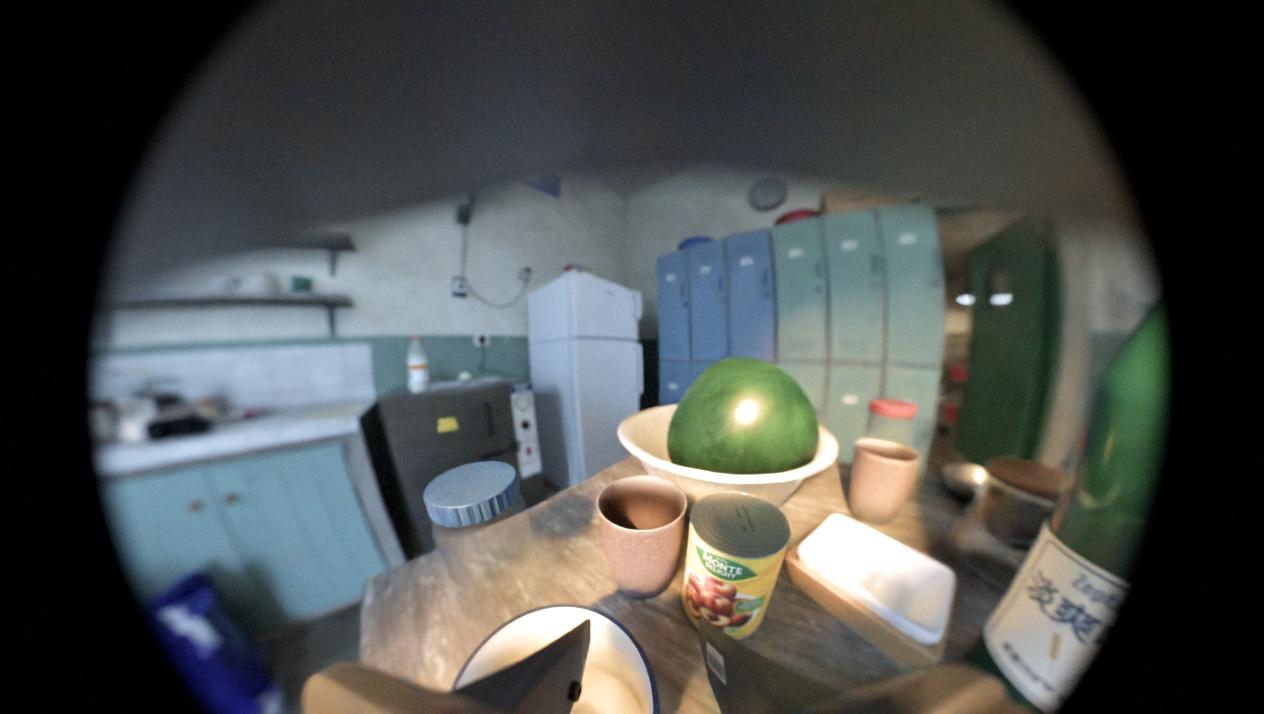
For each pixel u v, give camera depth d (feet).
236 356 1.340
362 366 2.673
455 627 0.401
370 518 1.886
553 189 5.142
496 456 3.050
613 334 4.506
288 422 1.404
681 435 0.952
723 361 0.994
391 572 0.509
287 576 1.079
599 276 6.758
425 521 2.238
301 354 1.987
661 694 0.298
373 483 1.960
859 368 2.990
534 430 3.633
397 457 2.052
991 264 2.758
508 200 4.299
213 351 1.126
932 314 2.176
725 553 0.386
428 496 0.412
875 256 2.528
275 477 1.167
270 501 1.102
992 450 2.783
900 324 2.505
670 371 5.483
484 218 3.975
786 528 0.426
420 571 0.545
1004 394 2.607
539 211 4.948
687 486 0.793
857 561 0.478
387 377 2.996
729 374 0.890
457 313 3.859
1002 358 2.690
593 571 0.650
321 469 1.516
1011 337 2.417
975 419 3.509
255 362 1.527
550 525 0.875
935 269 2.048
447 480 0.489
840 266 2.970
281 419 1.477
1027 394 2.017
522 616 0.293
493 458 3.013
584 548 0.754
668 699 0.287
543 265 5.249
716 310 4.572
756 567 0.365
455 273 3.729
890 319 2.595
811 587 0.451
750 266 3.980
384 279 2.806
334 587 1.408
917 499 0.713
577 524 0.890
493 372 4.535
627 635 0.273
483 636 0.395
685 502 0.573
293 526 1.229
